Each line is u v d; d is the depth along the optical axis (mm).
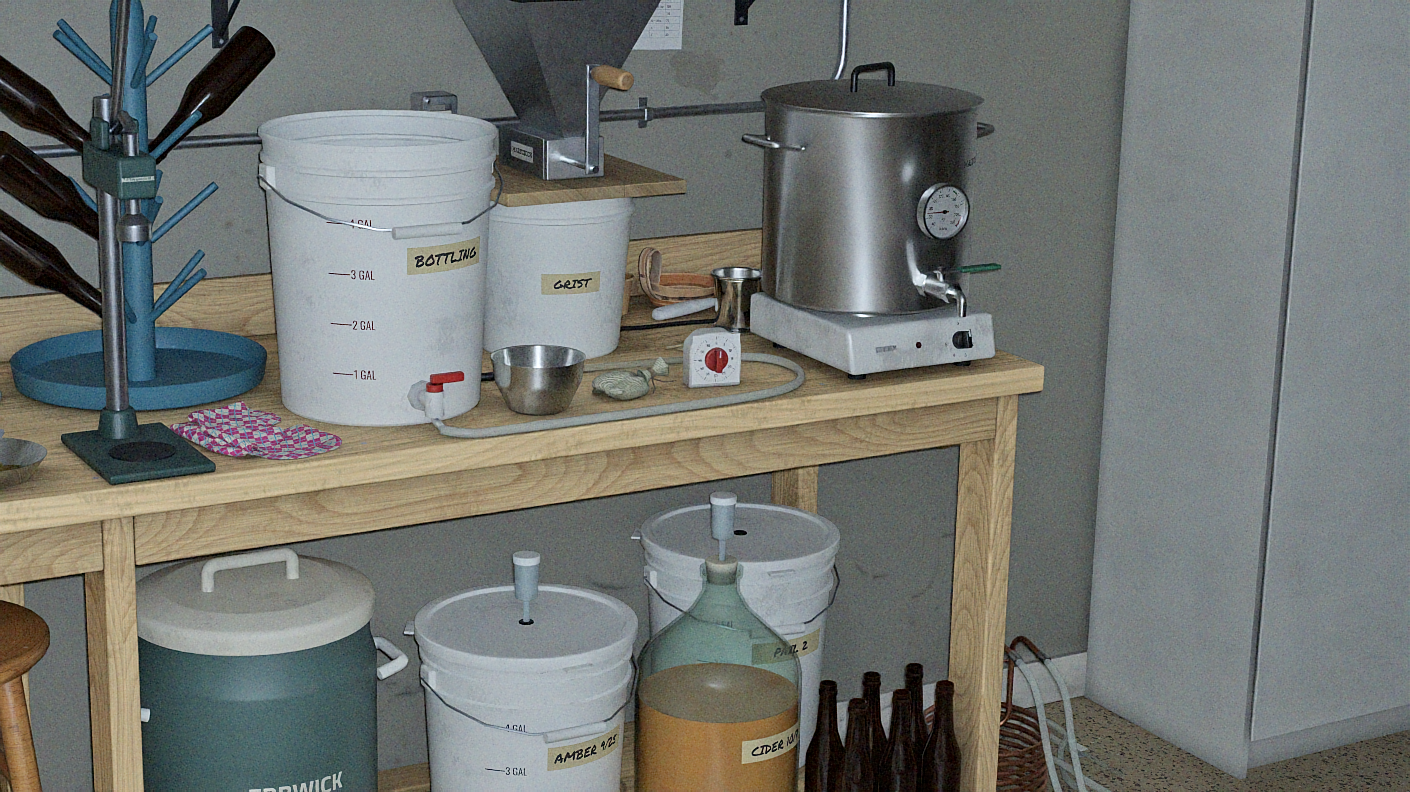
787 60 3993
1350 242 4076
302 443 3064
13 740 3095
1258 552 4170
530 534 3961
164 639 3219
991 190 4262
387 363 3143
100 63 3261
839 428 3434
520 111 3552
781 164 3462
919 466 4326
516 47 3423
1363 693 4353
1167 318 4305
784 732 3632
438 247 3124
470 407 3247
